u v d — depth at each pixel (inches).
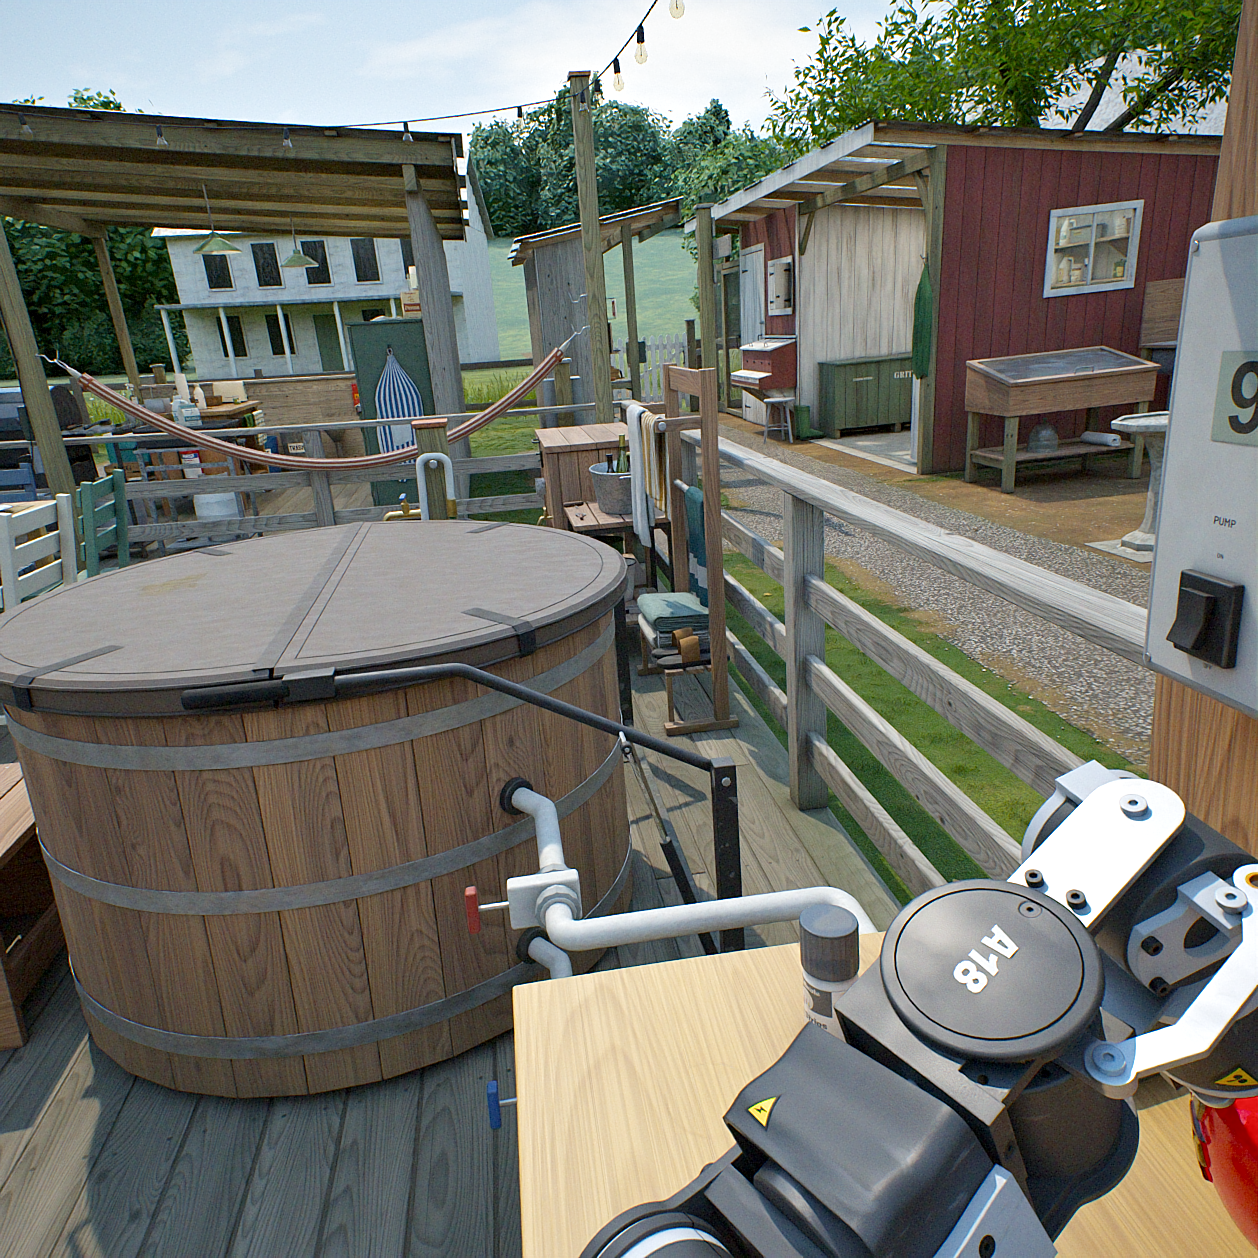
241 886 70.22
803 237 412.29
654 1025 30.36
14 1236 68.20
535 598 78.55
